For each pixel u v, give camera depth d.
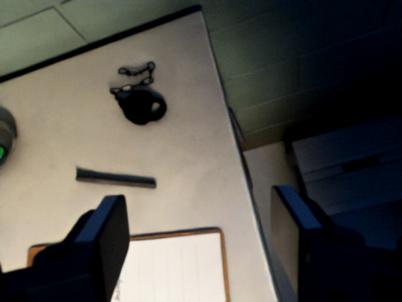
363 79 1.084
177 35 0.621
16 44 0.655
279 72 0.938
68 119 0.626
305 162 1.157
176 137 0.561
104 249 0.101
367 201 1.075
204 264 0.484
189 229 0.511
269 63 0.889
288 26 0.769
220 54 0.812
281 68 0.922
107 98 0.618
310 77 0.998
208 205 0.514
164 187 0.540
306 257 0.096
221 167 0.527
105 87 0.627
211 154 0.537
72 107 0.632
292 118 1.246
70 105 0.635
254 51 0.829
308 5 0.720
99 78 0.636
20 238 0.578
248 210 0.497
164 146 0.562
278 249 0.125
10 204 0.603
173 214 0.524
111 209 0.116
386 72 1.066
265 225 1.363
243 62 0.861
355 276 0.065
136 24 0.671
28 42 0.656
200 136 0.551
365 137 1.133
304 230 0.096
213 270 0.479
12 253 0.573
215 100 0.563
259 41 0.797
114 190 0.561
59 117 0.633
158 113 0.583
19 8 0.583
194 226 0.510
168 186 0.539
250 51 0.825
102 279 0.099
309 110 1.212
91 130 0.607
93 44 0.702
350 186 1.100
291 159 1.289
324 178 1.131
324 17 0.766
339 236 0.086
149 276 0.499
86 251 0.097
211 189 0.520
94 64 0.649
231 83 0.940
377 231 1.258
